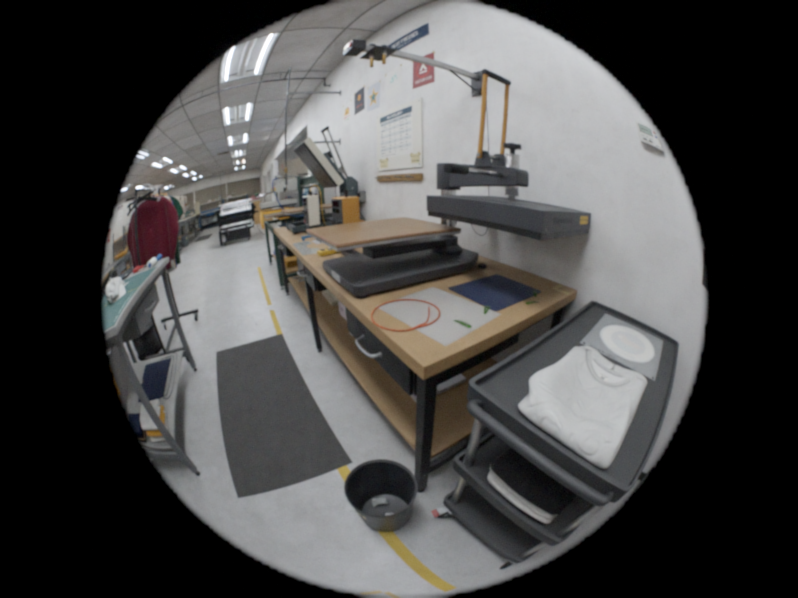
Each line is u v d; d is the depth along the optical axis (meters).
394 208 2.062
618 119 0.574
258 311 2.504
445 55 1.154
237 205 5.921
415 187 1.778
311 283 1.558
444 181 1.148
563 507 0.380
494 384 0.558
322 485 0.945
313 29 1.287
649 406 0.388
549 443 0.372
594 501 0.231
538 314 0.828
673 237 0.545
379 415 1.369
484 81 0.755
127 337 0.685
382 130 1.914
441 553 0.639
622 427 0.319
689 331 0.508
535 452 0.359
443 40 1.101
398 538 0.720
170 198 1.604
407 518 0.748
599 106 0.622
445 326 0.757
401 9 1.101
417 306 0.876
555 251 1.050
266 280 3.343
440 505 0.867
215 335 2.048
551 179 0.966
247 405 1.349
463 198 0.891
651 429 0.322
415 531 0.752
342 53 2.015
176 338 1.936
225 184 12.080
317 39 1.542
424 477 0.879
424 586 0.459
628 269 0.767
